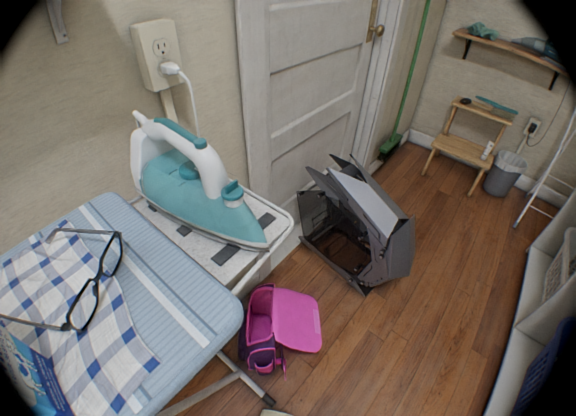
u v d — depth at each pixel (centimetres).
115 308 32.2
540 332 100.0
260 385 101.8
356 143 166.8
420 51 162.7
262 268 127.9
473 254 145.9
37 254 37.6
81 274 35.5
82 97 43.7
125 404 24.9
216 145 73.3
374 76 138.4
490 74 165.8
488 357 106.3
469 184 190.1
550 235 131.4
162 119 38.9
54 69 38.3
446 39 172.5
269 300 110.5
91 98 44.9
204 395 82.5
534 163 173.6
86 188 51.7
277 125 104.7
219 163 36.9
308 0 84.9
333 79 119.4
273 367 104.4
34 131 40.1
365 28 117.1
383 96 143.2
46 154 43.2
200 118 65.3
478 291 129.5
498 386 92.3
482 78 170.5
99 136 49.2
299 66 98.0
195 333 30.5
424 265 141.3
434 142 182.5
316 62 104.4
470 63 170.7
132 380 26.5
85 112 45.3
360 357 109.2
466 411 92.0
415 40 147.9
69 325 26.3
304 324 98.4
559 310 89.6
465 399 95.3
